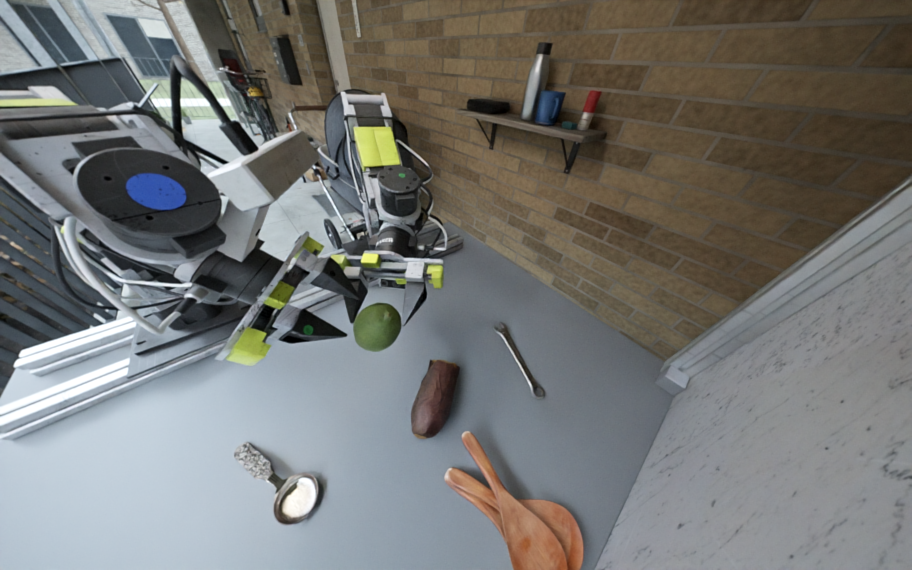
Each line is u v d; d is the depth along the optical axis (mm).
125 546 301
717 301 762
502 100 1038
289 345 524
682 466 310
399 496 350
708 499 240
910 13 413
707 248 729
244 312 516
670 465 333
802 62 502
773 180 589
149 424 399
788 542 162
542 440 415
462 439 373
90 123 172
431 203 402
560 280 1184
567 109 865
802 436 206
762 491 201
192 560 295
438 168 1557
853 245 289
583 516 346
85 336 471
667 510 276
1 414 366
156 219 143
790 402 242
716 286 749
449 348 542
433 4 1106
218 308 509
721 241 700
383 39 1462
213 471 359
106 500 330
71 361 461
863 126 481
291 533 317
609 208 890
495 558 311
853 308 262
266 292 221
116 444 377
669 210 762
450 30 1093
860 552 132
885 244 273
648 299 913
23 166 139
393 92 1596
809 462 187
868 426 172
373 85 1742
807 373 250
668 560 228
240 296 226
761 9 513
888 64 442
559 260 1143
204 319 491
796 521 167
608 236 932
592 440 420
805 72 504
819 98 504
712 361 445
